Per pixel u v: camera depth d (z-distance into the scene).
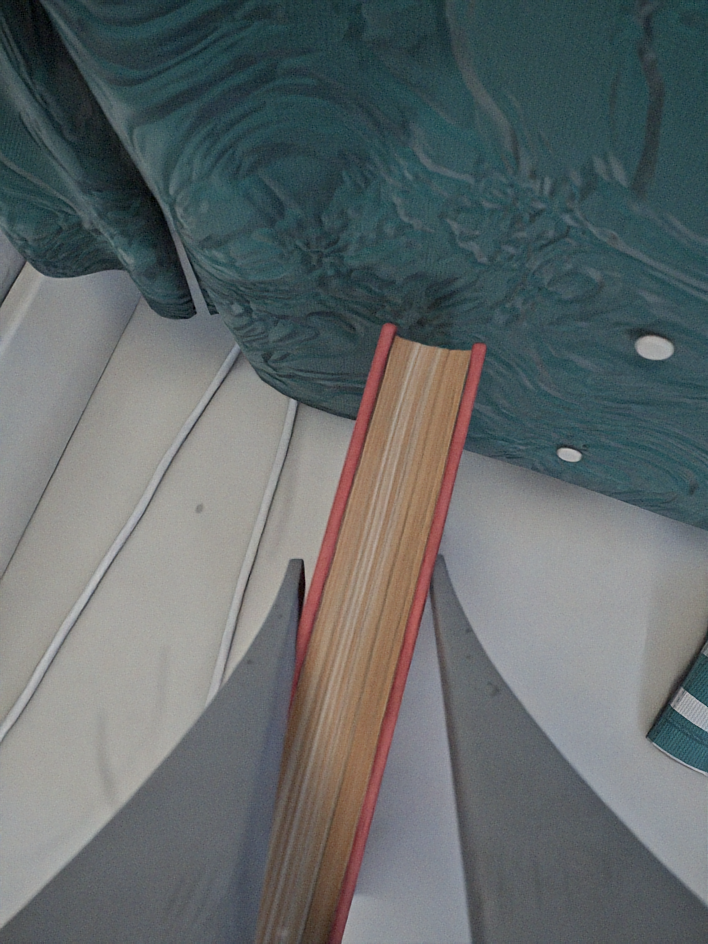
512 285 0.191
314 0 0.126
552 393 0.238
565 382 0.229
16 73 0.156
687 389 0.196
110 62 0.140
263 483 0.397
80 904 0.093
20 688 0.367
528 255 0.175
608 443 0.253
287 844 0.149
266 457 0.402
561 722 0.343
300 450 0.402
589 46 0.109
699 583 0.361
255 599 0.375
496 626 0.361
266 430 0.408
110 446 0.412
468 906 0.104
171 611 0.376
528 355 0.222
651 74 0.106
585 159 0.132
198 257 0.209
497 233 0.173
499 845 0.099
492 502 0.384
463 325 0.219
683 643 0.351
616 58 0.107
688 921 0.087
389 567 0.170
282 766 0.155
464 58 0.128
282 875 0.147
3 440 0.355
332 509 0.172
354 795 0.152
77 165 0.183
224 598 0.376
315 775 0.154
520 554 0.373
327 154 0.160
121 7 0.126
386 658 0.162
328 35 0.132
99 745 0.355
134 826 0.105
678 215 0.131
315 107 0.148
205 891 0.094
